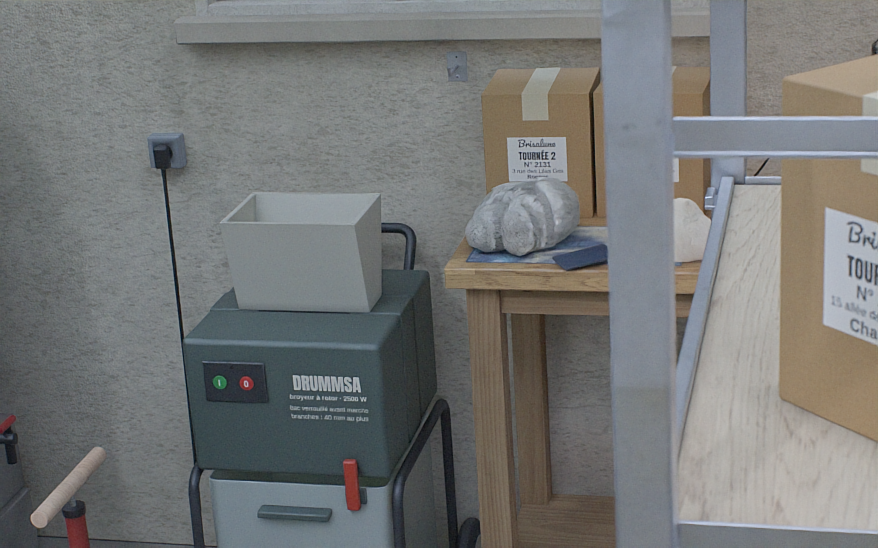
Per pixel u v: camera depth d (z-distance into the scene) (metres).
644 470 0.999
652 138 0.926
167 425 3.765
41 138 3.577
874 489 1.084
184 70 3.448
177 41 3.374
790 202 1.161
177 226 3.580
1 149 3.609
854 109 1.088
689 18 3.129
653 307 0.961
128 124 3.520
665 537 1.012
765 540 1.037
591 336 3.457
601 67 3.251
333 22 3.287
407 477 3.117
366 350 2.989
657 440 0.990
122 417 3.784
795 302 1.181
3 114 3.577
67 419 3.819
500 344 2.987
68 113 3.542
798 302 1.179
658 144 0.926
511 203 2.947
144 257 3.625
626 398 0.985
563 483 3.594
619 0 0.902
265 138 3.462
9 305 3.745
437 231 3.450
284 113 3.433
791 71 3.172
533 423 3.454
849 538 1.024
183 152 3.501
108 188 3.584
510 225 2.909
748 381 1.255
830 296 1.148
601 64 3.249
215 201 3.539
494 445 3.062
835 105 1.102
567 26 3.186
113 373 3.748
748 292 1.426
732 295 1.422
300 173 3.472
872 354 1.129
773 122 0.943
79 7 3.450
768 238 1.551
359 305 3.129
